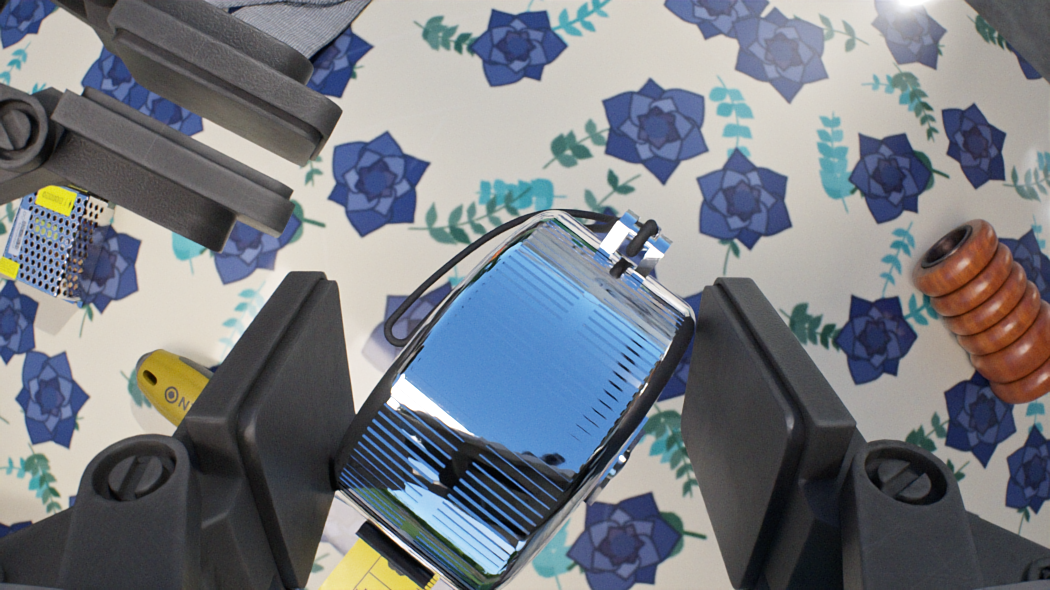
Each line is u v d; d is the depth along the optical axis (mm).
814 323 371
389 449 82
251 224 107
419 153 374
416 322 362
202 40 83
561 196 374
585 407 82
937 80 396
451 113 378
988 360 335
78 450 342
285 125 91
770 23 395
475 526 81
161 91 102
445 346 83
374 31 383
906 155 388
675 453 359
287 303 83
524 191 374
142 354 352
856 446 71
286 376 73
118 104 79
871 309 374
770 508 69
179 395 316
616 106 382
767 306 87
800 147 384
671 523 354
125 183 86
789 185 381
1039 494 363
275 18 374
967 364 372
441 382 82
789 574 66
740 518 78
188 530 50
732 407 83
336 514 346
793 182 381
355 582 127
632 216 99
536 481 80
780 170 382
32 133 76
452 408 81
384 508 86
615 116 382
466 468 80
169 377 318
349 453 85
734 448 82
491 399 82
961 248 326
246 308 359
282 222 92
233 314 358
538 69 383
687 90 386
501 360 83
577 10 390
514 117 379
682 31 391
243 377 67
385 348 359
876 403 367
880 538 51
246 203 88
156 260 359
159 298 357
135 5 78
